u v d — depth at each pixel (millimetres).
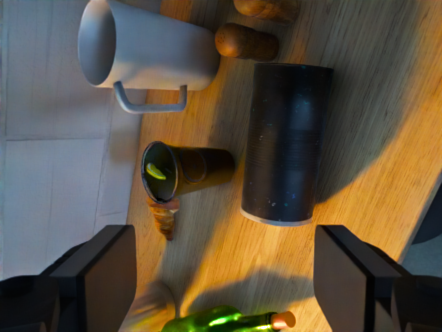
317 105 434
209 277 700
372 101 447
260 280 605
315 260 102
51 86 679
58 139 730
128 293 96
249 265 621
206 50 604
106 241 85
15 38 609
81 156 779
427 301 54
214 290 693
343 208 486
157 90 775
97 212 867
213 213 677
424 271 1113
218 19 627
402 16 414
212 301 700
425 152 409
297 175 446
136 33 507
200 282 722
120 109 794
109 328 80
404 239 433
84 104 736
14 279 59
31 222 765
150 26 527
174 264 782
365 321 66
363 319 67
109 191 865
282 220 456
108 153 820
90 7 544
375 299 65
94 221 872
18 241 764
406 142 422
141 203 860
